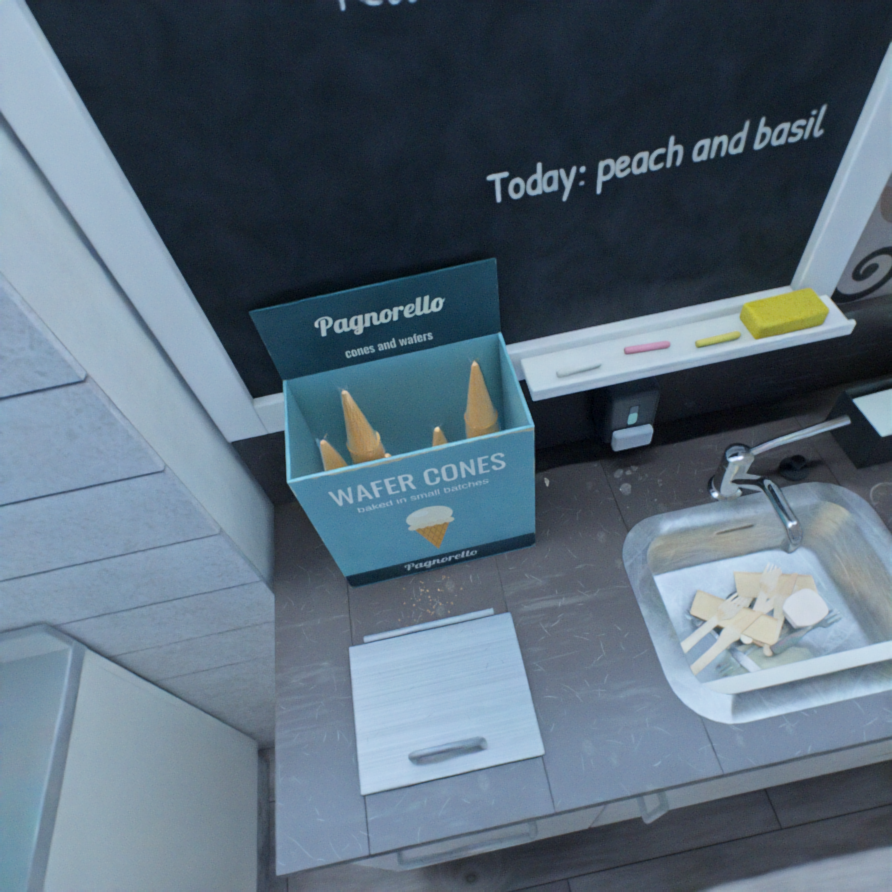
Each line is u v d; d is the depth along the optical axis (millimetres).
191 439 788
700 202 729
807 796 1501
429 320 762
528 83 587
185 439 769
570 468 1027
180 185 603
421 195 658
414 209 669
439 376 844
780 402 1059
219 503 836
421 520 823
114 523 755
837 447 996
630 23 562
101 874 920
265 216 644
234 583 929
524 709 807
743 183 719
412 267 728
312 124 581
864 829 1451
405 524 823
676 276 814
